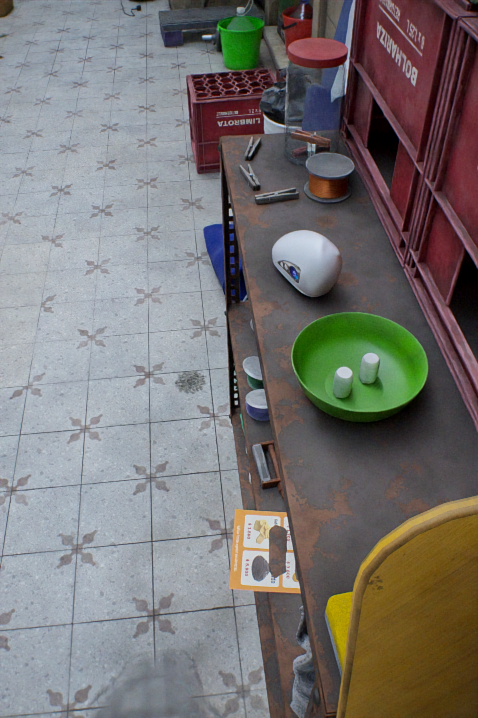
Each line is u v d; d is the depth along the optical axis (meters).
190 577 1.566
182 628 1.477
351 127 1.106
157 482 1.759
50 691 1.377
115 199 2.765
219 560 1.597
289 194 1.011
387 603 0.388
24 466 1.798
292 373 0.756
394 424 0.702
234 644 1.450
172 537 1.642
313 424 0.703
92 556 1.605
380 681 0.447
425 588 0.384
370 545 0.601
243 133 2.805
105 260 2.461
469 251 0.673
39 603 1.519
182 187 2.827
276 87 2.520
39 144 3.133
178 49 4.005
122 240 2.551
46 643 1.451
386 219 0.954
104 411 1.937
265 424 1.238
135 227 2.614
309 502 0.635
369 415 0.654
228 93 2.799
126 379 2.028
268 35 4.033
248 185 1.050
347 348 0.763
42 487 1.749
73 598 1.528
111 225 2.626
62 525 1.667
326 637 0.541
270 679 1.281
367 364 0.709
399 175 0.895
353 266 0.898
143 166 2.962
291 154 1.123
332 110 2.048
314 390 0.719
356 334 0.762
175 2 4.365
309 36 3.641
